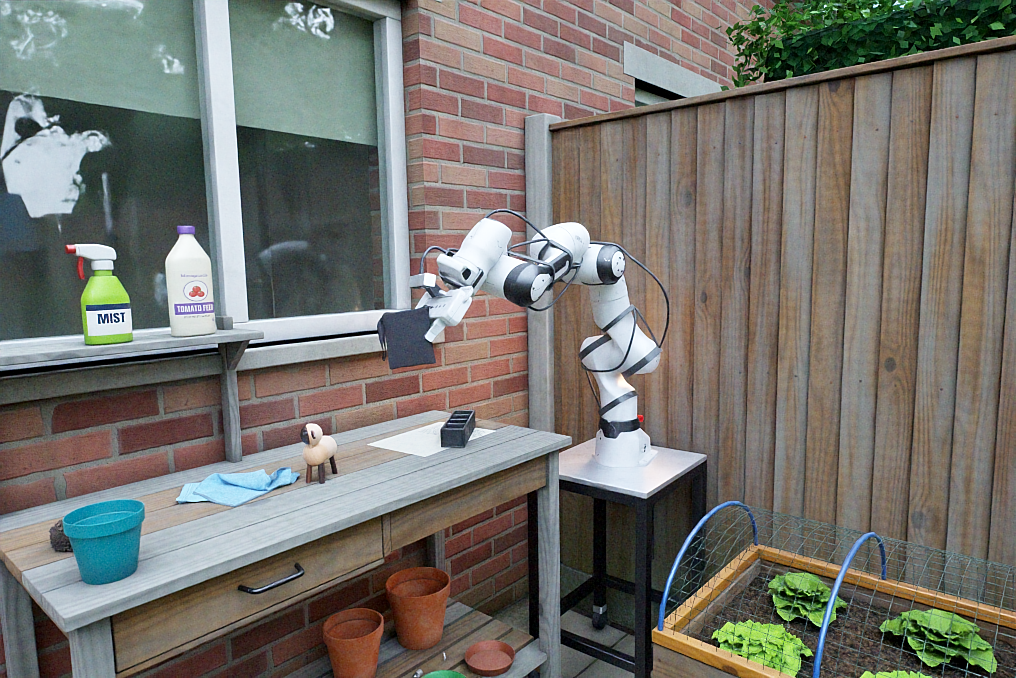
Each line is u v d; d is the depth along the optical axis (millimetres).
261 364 1674
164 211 2925
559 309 2461
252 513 1281
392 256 2133
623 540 2366
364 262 2818
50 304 2624
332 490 1404
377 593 2053
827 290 1835
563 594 2572
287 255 3216
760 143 1912
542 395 2504
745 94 1917
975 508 1660
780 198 1898
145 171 2856
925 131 1651
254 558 1116
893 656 1513
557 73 2563
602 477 1888
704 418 2117
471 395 2315
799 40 2206
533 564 2023
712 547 2148
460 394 2273
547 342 2465
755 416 2004
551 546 1811
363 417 1969
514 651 1825
